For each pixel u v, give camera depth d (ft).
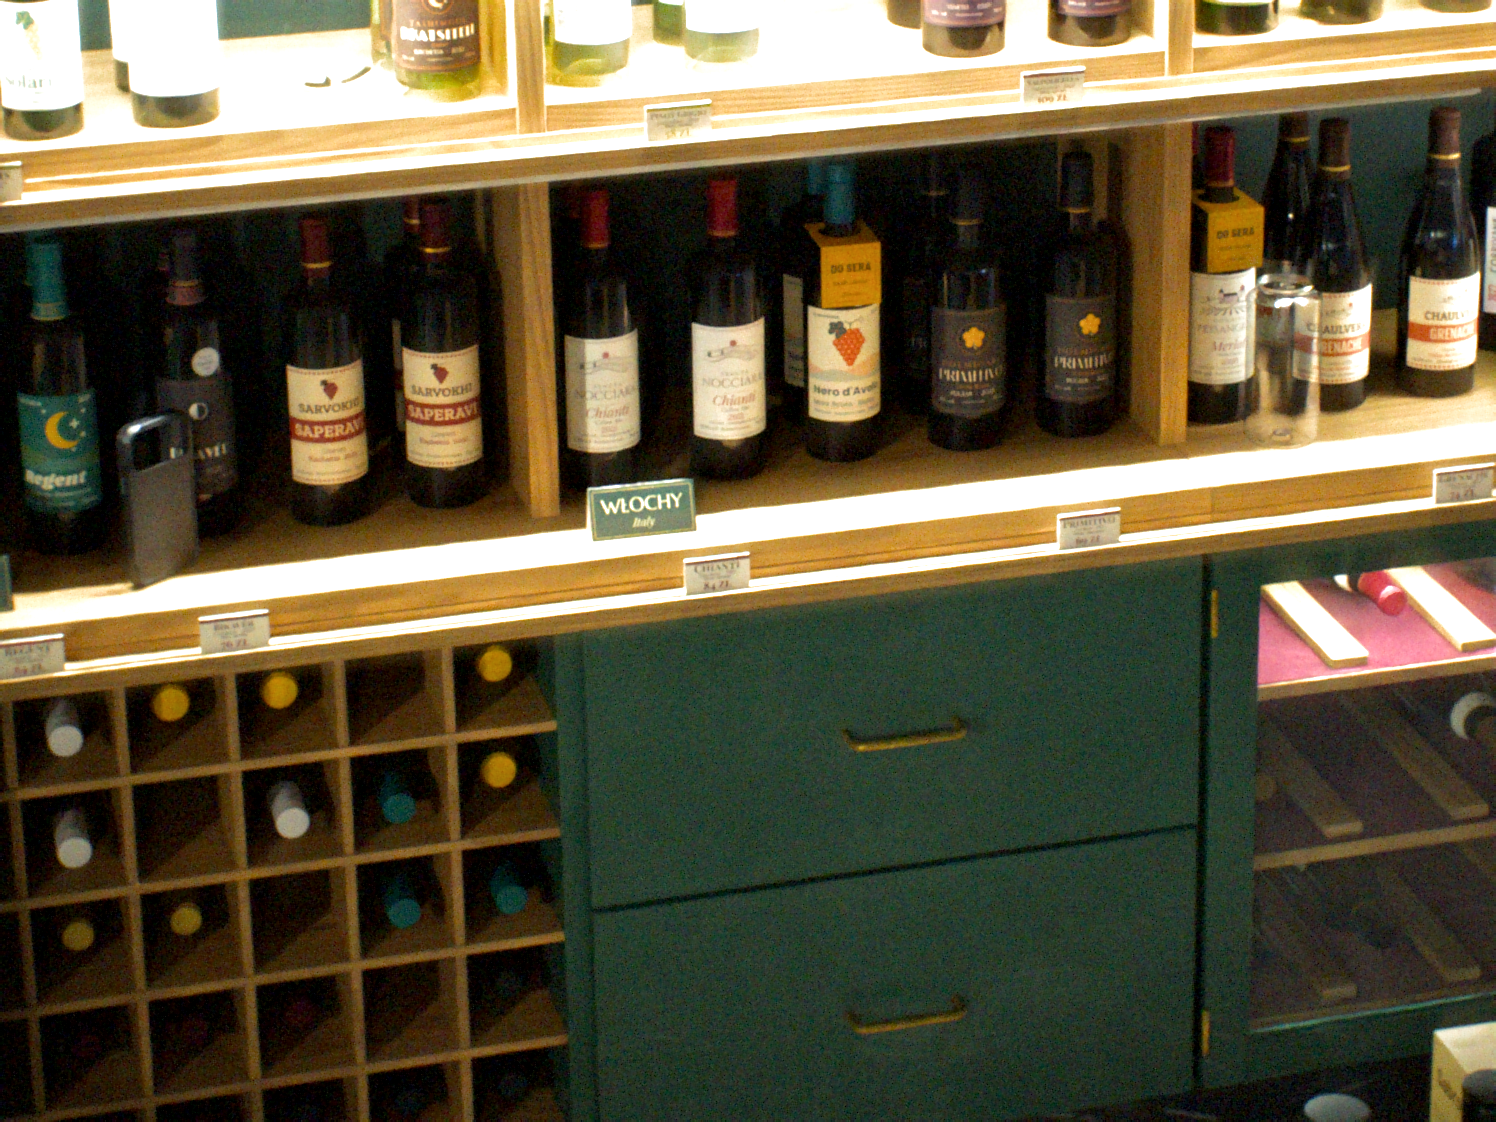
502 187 12.317
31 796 11.906
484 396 13.008
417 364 12.327
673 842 12.460
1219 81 12.577
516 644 12.858
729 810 12.480
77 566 12.068
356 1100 12.576
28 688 11.619
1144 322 12.950
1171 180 12.639
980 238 12.768
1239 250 12.888
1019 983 12.973
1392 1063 13.769
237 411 13.113
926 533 12.377
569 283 12.378
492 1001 12.866
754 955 12.666
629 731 12.299
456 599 12.005
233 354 13.049
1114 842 12.908
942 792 12.673
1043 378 12.985
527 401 12.267
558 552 12.132
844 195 12.598
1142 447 12.915
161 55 11.700
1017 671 12.613
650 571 12.155
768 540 12.233
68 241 12.778
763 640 12.330
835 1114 12.932
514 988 12.731
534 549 12.157
